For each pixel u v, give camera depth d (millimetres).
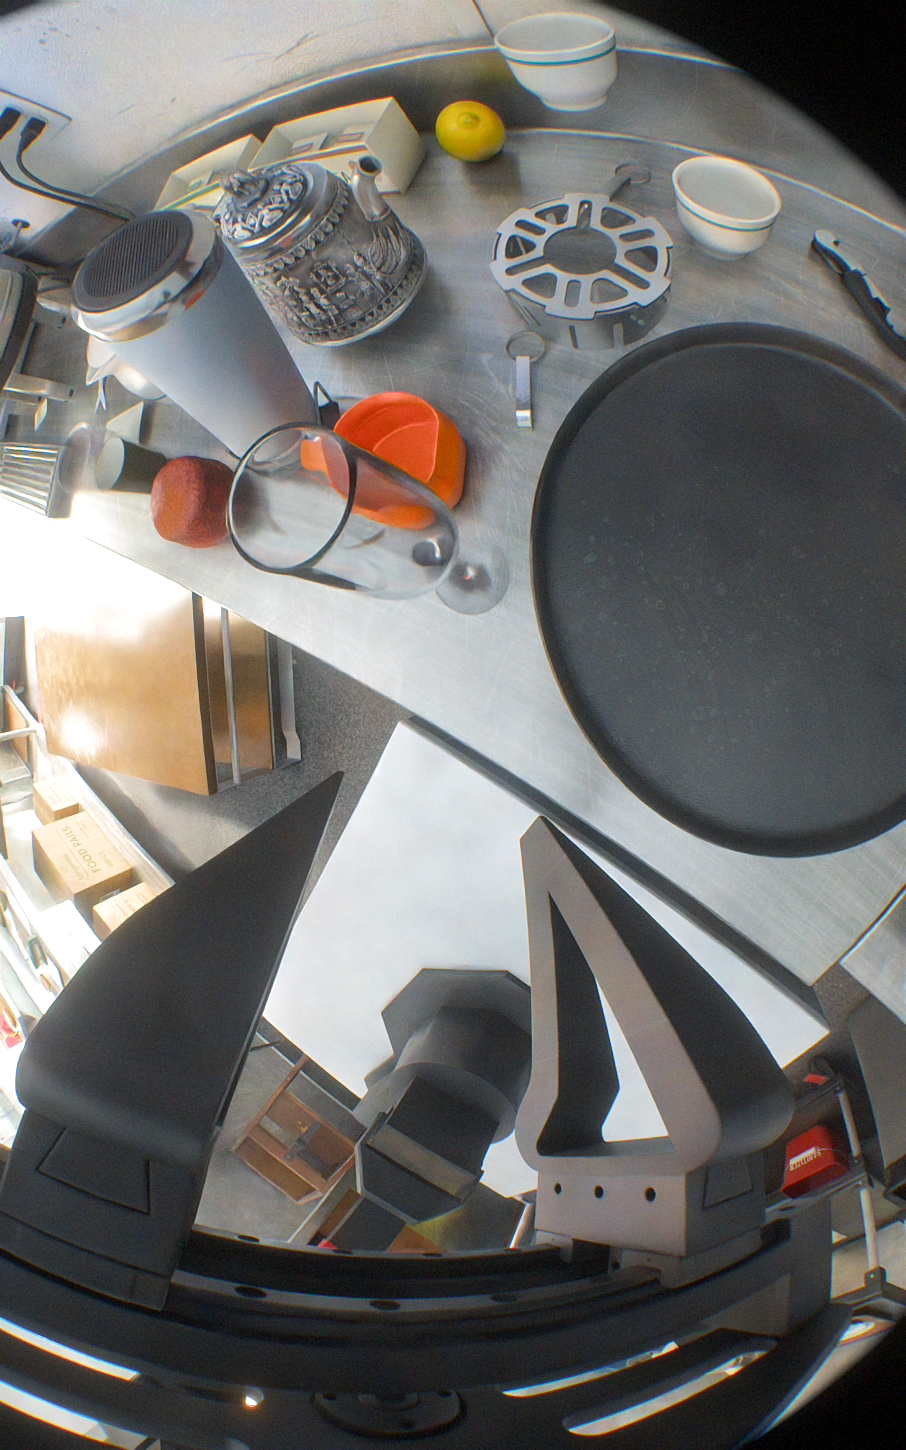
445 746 344
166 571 480
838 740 167
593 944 67
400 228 150
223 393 201
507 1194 398
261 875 62
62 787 2342
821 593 157
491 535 282
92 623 1426
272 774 1695
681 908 258
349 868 418
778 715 192
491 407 251
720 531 188
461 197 183
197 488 349
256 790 1765
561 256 173
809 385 114
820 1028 179
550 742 295
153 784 2193
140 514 487
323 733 1516
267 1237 1135
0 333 370
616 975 59
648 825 263
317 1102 1745
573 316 167
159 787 2166
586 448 222
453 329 242
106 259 111
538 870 91
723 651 207
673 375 169
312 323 245
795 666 179
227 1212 1189
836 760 170
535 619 280
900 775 138
